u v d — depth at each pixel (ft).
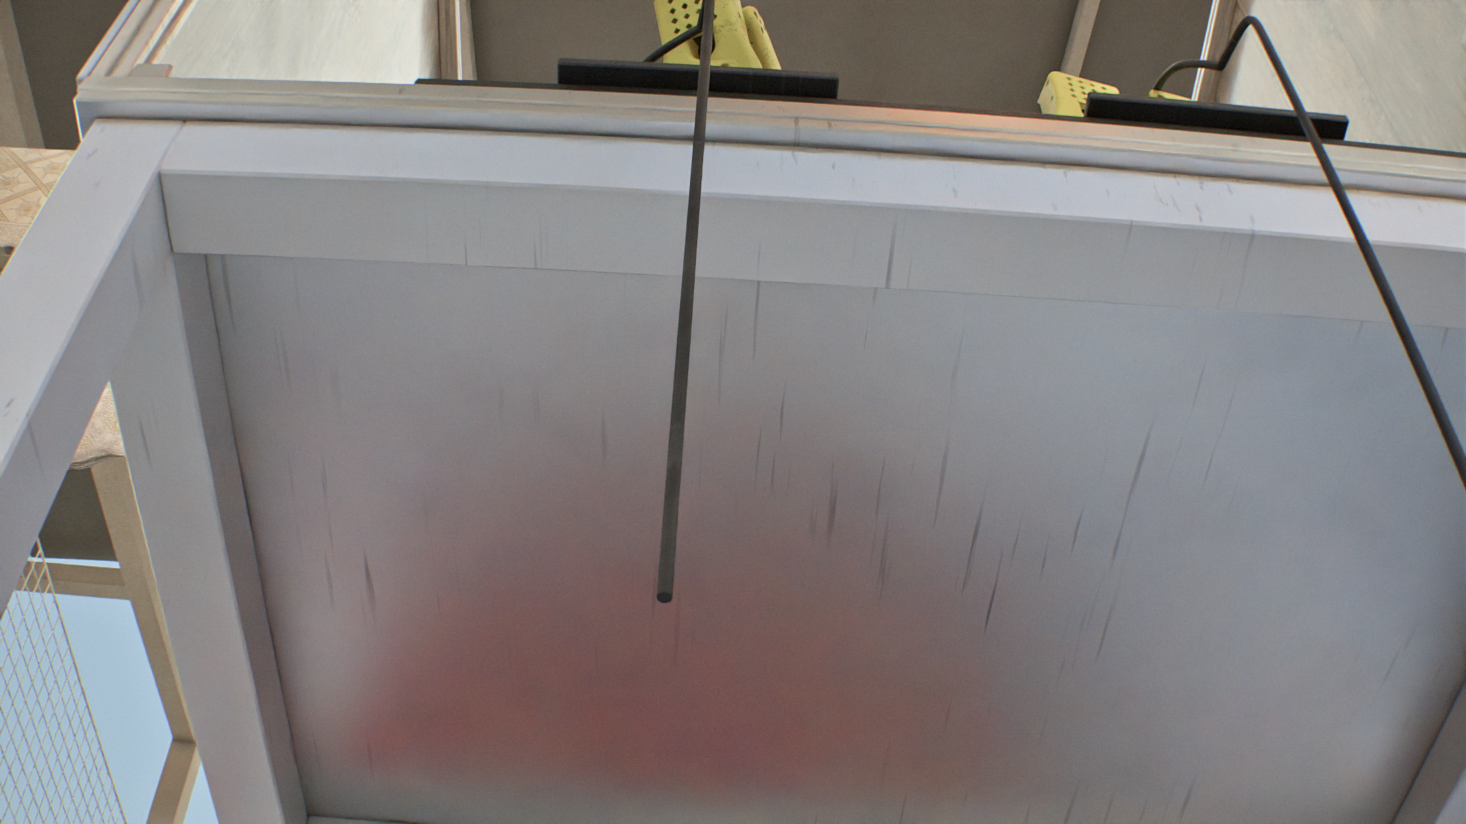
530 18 10.869
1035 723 3.410
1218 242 2.474
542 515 3.082
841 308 2.766
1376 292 2.518
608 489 3.036
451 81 2.696
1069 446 2.936
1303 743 3.437
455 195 2.471
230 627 3.087
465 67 11.033
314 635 3.315
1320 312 2.547
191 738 15.561
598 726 3.456
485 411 2.930
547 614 3.248
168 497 2.881
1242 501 3.005
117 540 13.659
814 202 2.460
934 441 2.939
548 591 3.208
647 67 2.685
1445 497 2.984
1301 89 5.032
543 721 3.453
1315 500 2.999
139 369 2.700
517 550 3.142
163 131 2.541
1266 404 2.861
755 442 2.954
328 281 2.764
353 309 2.799
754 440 2.952
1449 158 2.600
